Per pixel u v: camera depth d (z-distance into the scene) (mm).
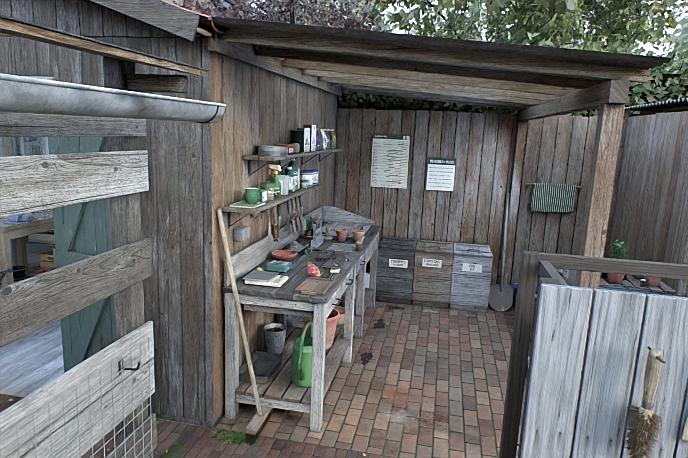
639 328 1134
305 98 4534
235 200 3194
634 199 4817
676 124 4050
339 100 6140
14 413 1227
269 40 2646
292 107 4187
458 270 5351
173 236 2964
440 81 3514
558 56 2370
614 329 1145
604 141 2420
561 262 1458
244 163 3289
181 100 1334
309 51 3135
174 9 2493
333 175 5911
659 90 5357
